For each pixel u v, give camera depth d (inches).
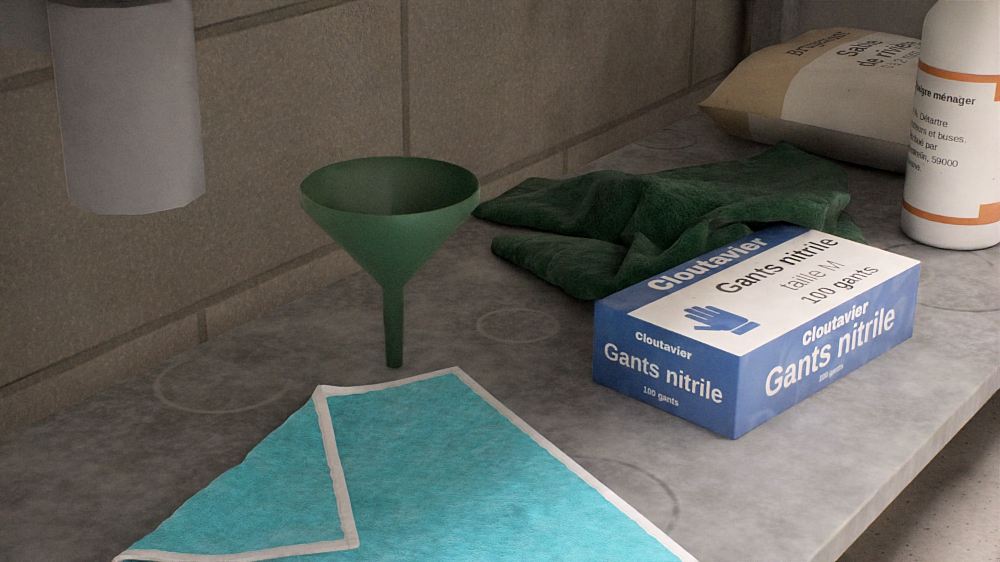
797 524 34.63
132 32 24.69
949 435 39.84
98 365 43.87
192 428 38.66
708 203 48.03
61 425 38.77
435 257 49.38
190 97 25.98
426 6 52.27
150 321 45.14
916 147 49.88
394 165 42.32
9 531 34.18
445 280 47.62
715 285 41.33
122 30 24.63
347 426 38.59
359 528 34.15
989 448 55.67
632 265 44.49
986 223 49.70
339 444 37.73
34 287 41.32
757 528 34.46
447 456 37.21
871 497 35.81
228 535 33.70
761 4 70.05
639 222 47.98
